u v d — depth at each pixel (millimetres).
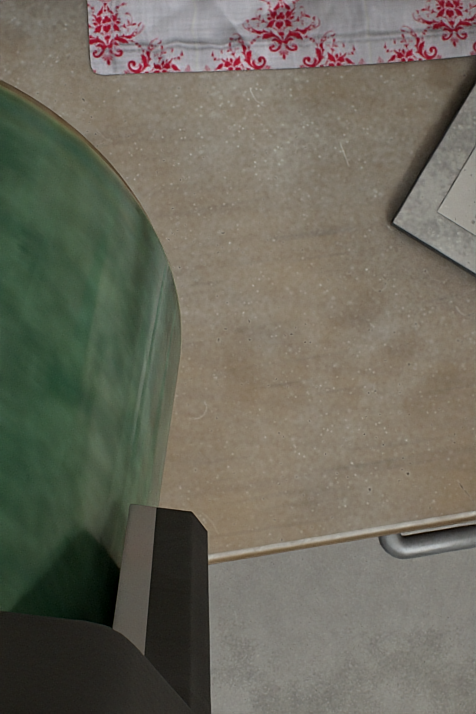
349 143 601
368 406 587
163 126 594
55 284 195
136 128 593
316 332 589
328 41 605
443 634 1442
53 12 597
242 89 600
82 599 171
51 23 596
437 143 604
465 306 596
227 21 602
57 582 167
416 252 597
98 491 183
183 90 597
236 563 1432
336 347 589
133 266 215
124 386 200
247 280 589
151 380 211
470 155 598
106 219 213
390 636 1437
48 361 185
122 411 197
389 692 1429
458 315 595
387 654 1434
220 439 579
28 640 114
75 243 203
